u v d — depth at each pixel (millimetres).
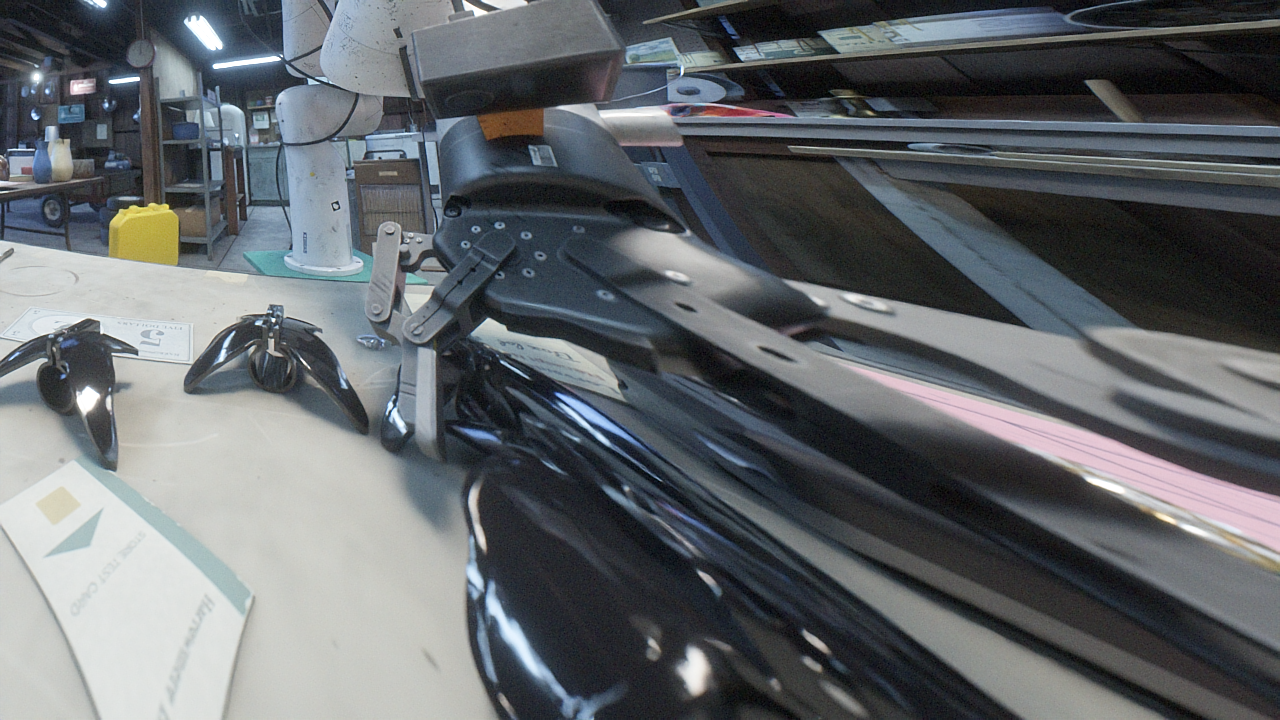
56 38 4866
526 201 143
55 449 163
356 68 263
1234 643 84
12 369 201
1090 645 117
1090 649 117
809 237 1425
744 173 1487
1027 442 183
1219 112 1273
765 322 101
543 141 142
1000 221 1344
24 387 217
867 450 92
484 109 153
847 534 126
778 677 78
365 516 115
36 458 157
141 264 475
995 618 123
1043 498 84
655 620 81
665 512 91
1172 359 90
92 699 79
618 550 88
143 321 307
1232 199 1049
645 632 80
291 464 142
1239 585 80
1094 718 111
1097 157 1116
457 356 156
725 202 1468
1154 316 1287
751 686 80
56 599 95
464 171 164
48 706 79
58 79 8013
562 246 128
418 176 1987
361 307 293
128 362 245
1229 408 87
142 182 6624
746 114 941
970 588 120
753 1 1586
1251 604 79
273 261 615
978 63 1470
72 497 133
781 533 127
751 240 1437
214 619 90
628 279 110
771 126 807
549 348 197
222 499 129
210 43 4234
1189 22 1216
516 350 198
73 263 488
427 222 1841
